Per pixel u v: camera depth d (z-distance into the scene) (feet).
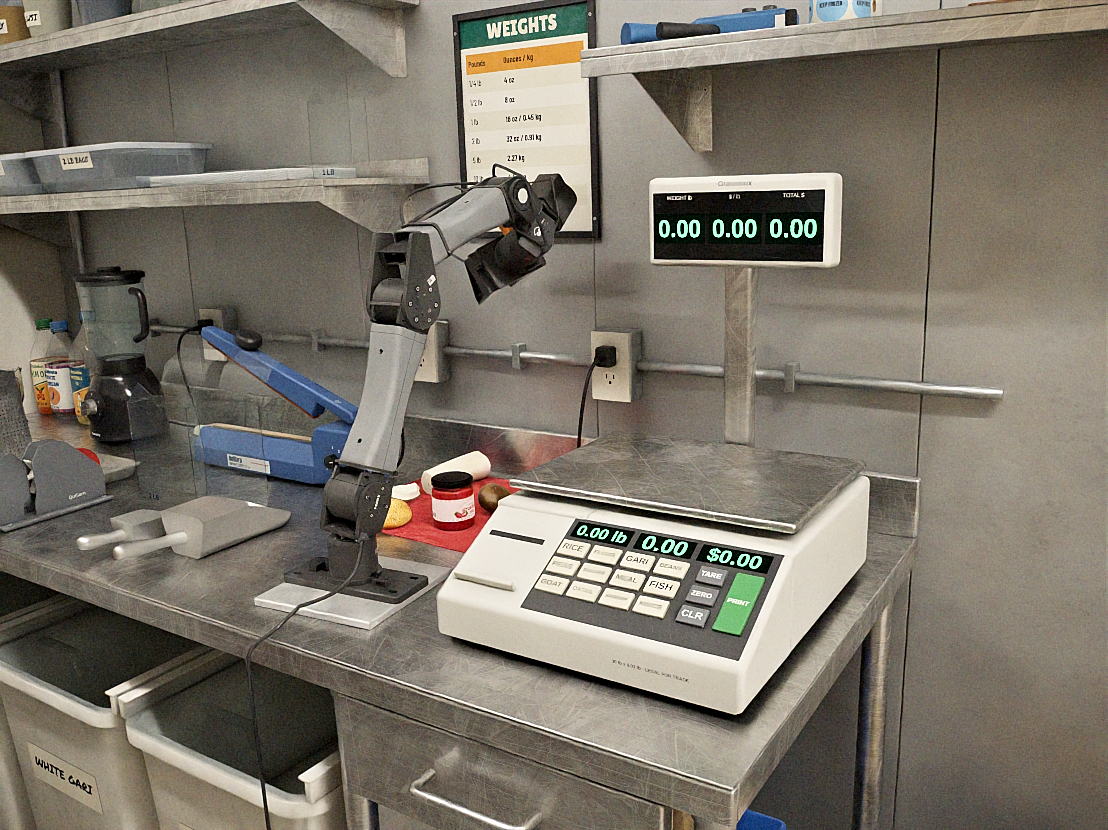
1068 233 4.014
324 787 3.886
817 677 3.331
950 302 4.333
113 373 6.802
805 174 3.941
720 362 5.014
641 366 5.181
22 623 5.404
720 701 3.036
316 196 5.108
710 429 5.130
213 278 7.067
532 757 3.104
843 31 3.558
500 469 5.820
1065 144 3.948
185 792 4.370
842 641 3.568
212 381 7.332
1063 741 4.472
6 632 5.329
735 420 4.369
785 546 3.314
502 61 5.314
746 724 3.031
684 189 4.225
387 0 5.361
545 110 5.235
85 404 6.735
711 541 3.424
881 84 4.289
